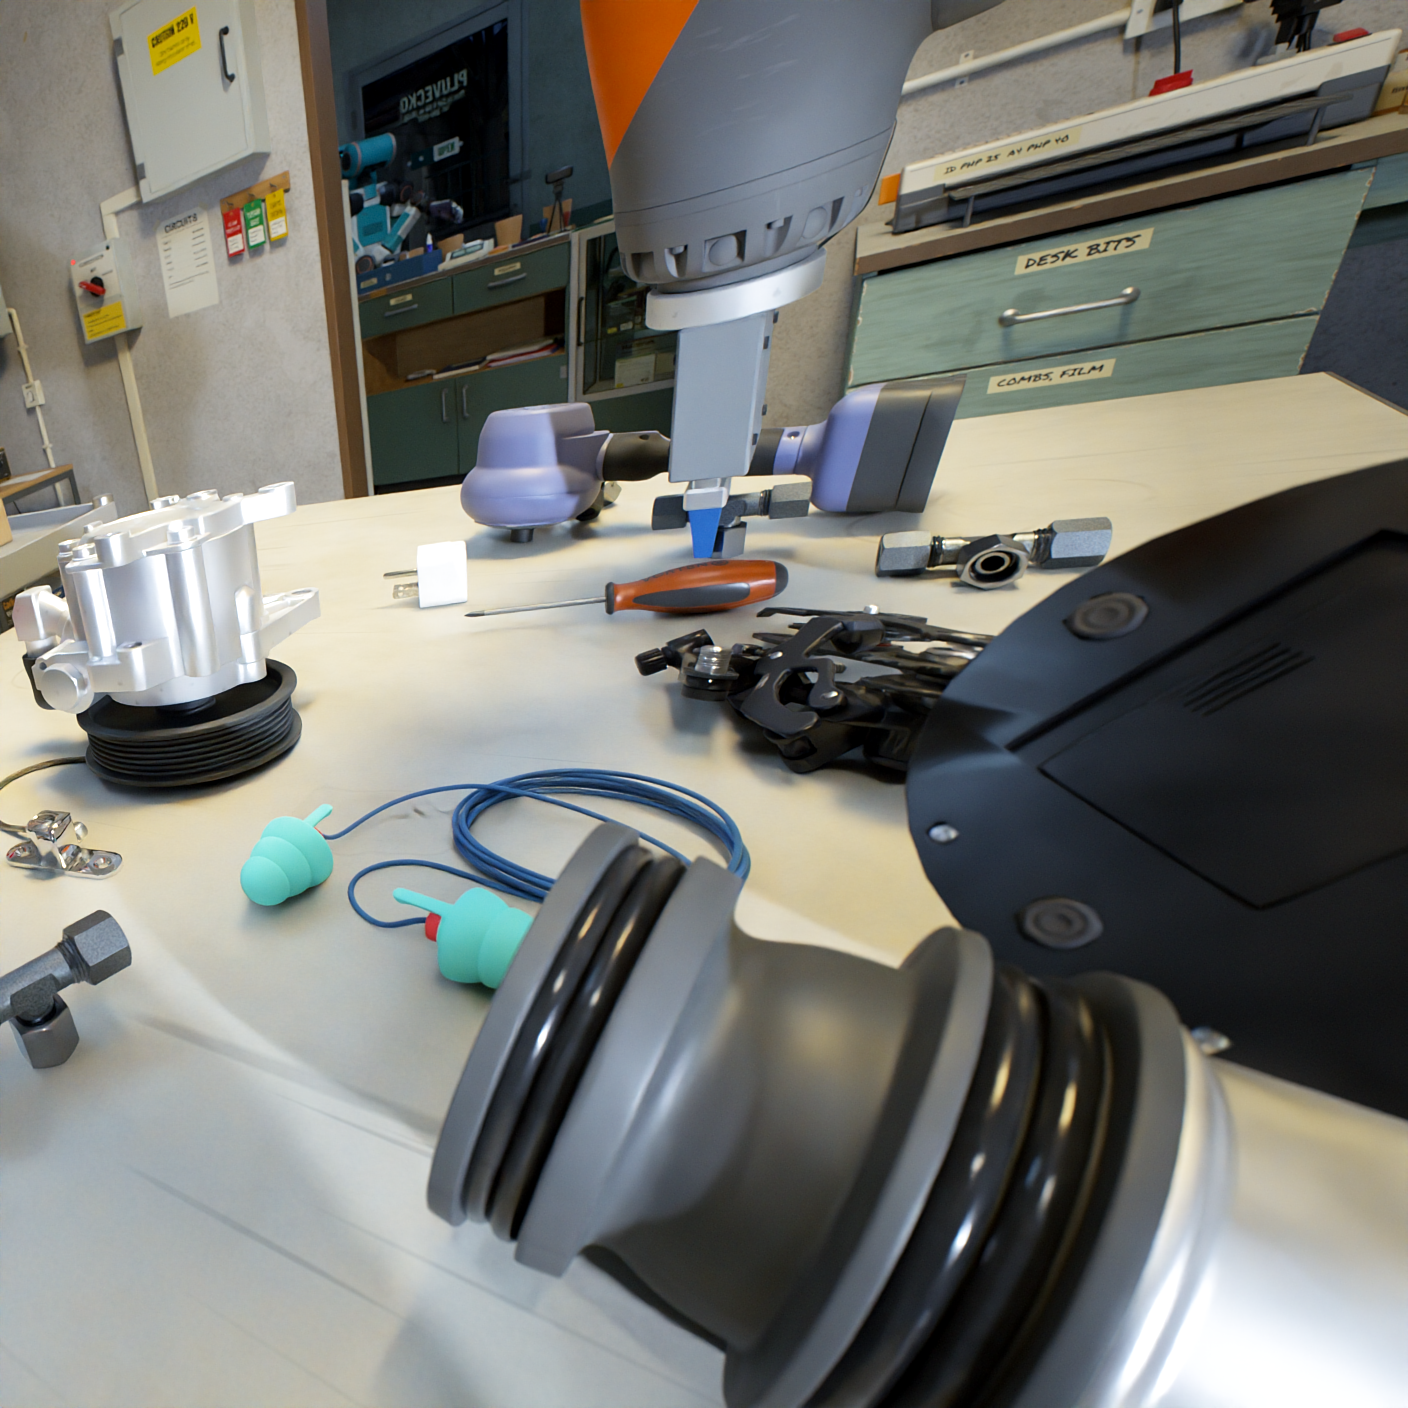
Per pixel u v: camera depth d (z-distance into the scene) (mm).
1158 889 134
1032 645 160
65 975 262
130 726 433
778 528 495
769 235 371
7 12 2518
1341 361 1397
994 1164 101
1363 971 116
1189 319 1105
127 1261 204
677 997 125
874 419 433
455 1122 139
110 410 2993
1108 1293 91
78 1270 205
